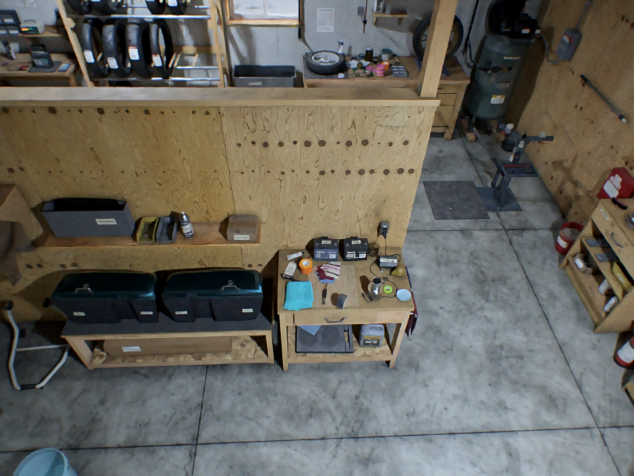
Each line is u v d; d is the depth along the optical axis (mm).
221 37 5334
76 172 2695
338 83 5219
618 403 3467
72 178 2727
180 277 3056
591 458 3178
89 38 4774
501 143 5833
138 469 3046
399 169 2801
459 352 3738
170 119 2465
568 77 4825
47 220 2808
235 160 2689
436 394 3477
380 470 3084
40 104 2349
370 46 5459
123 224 2865
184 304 3050
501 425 3323
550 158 5191
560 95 4976
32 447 3125
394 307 2957
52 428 3218
